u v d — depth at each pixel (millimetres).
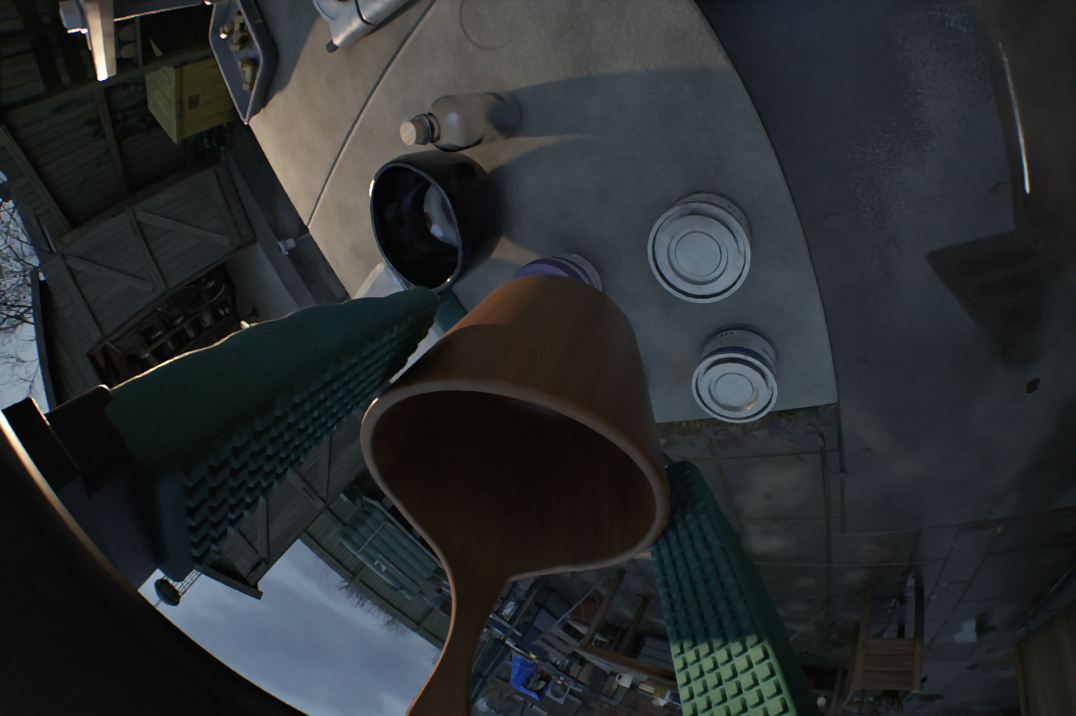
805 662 2279
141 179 1842
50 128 701
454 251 334
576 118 227
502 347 71
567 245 298
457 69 239
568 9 176
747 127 176
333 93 310
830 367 234
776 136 693
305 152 395
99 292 1474
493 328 80
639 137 215
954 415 744
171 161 2030
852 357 891
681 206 193
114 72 110
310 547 5602
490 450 132
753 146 181
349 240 459
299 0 239
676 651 57
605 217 265
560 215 283
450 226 330
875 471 1030
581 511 114
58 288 1150
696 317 275
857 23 412
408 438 102
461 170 240
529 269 267
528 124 246
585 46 190
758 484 1391
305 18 254
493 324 82
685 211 197
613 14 168
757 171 189
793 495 1318
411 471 104
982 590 889
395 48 246
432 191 309
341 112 322
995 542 770
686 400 330
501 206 278
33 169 733
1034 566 641
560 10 179
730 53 623
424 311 74
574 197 267
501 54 217
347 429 2911
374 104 297
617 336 96
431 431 113
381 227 294
